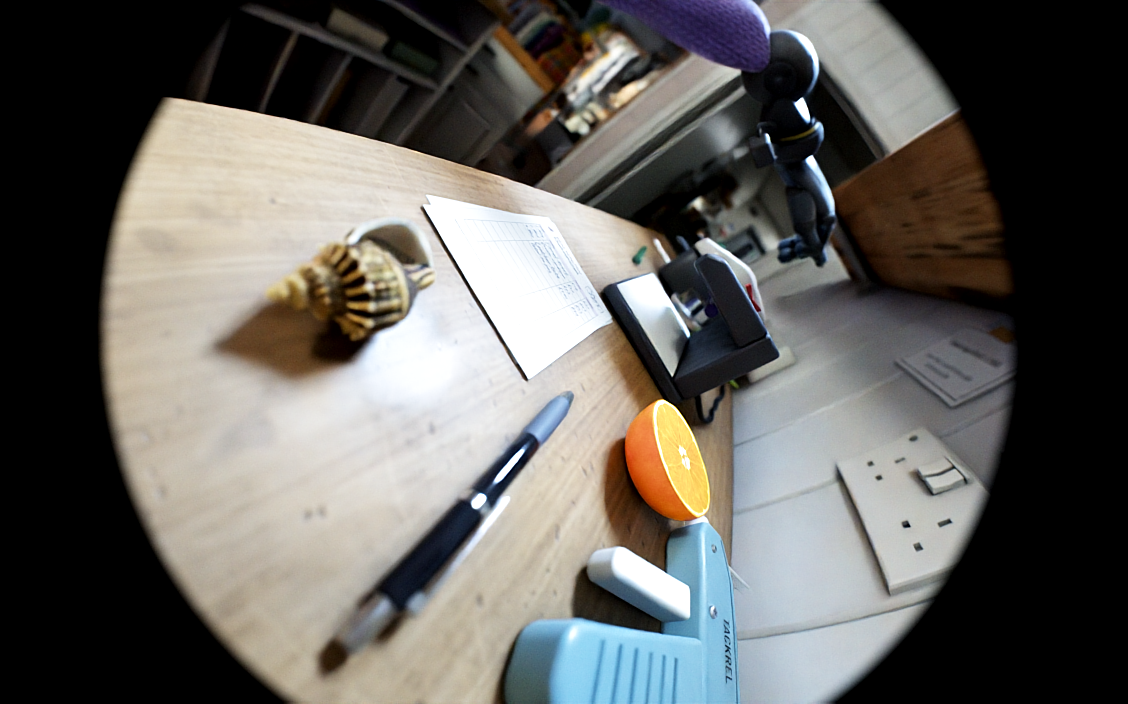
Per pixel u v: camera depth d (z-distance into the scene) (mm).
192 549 51
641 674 93
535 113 2512
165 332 64
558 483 148
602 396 218
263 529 64
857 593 161
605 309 293
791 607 183
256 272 90
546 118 5265
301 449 79
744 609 204
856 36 1274
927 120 1223
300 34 836
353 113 1205
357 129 1209
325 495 78
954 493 161
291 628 57
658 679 97
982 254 266
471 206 208
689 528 189
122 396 51
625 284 322
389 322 102
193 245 76
